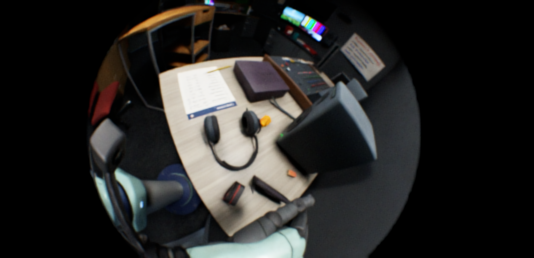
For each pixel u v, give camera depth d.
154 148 0.824
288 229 0.071
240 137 0.384
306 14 1.231
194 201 0.755
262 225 0.073
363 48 0.849
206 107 0.385
